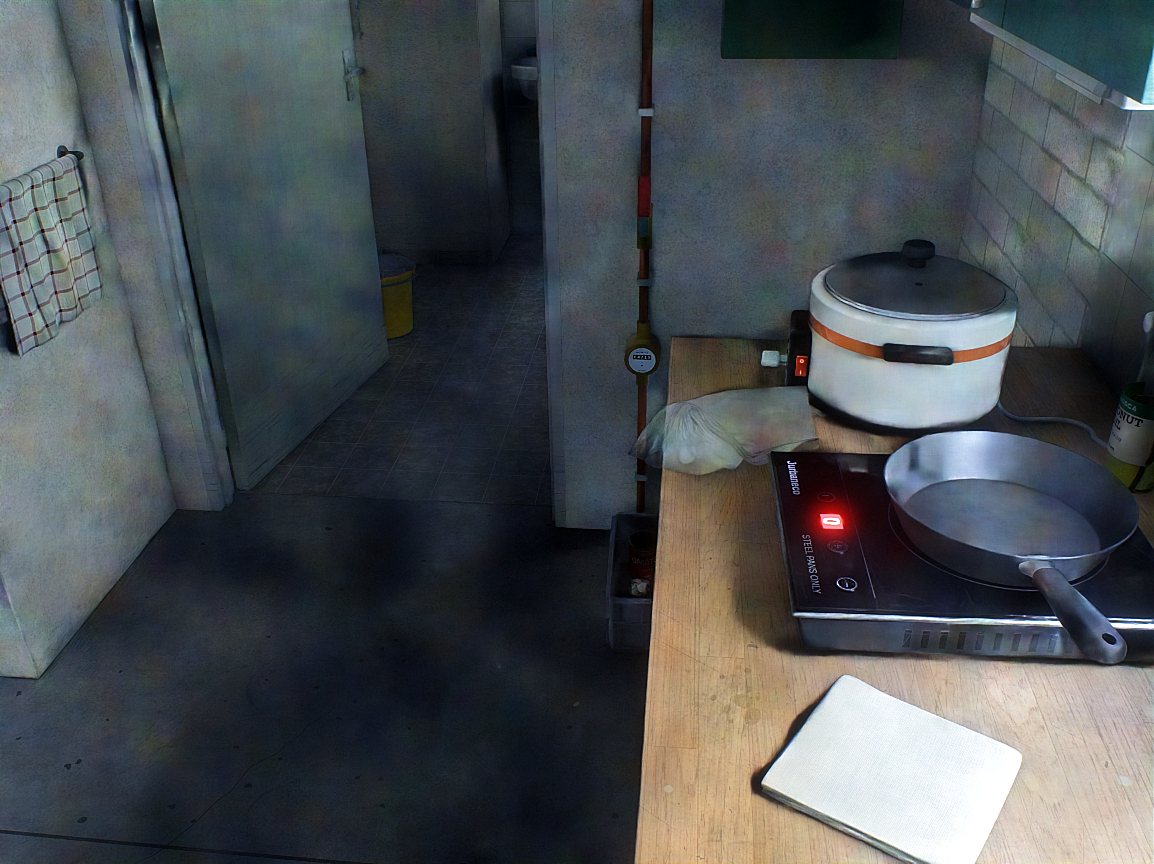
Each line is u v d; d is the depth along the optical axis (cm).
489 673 227.4
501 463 306.7
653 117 223.0
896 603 92.8
